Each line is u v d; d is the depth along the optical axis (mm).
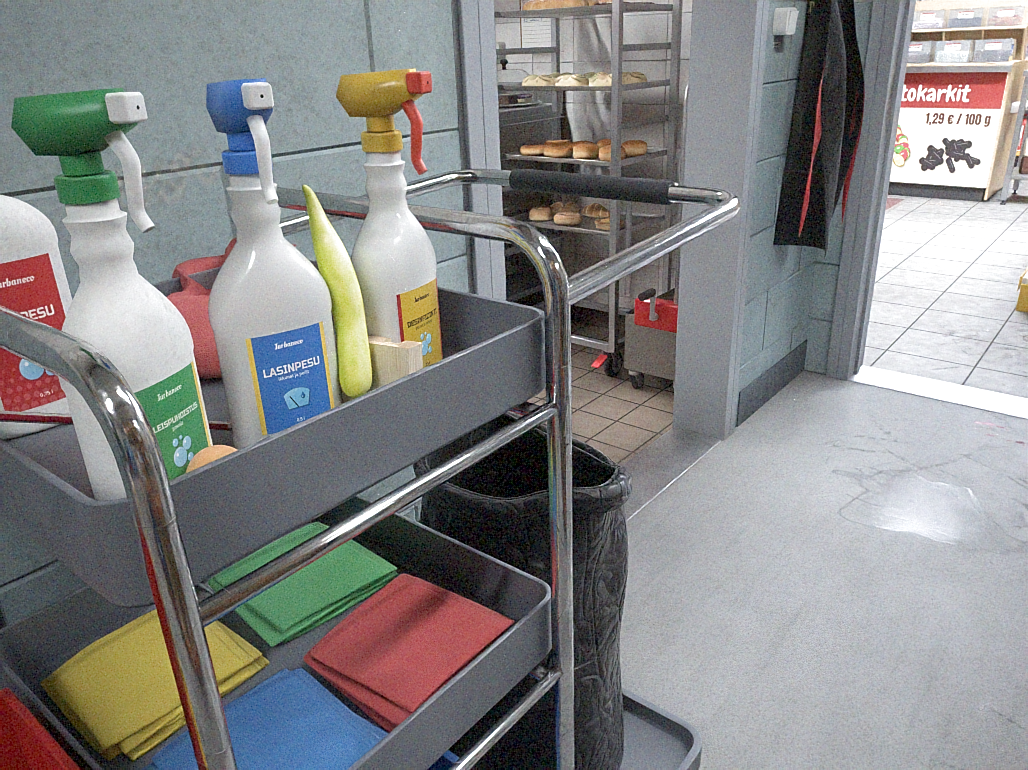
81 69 800
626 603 1705
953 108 5364
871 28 2350
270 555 918
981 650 1539
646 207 3038
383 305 623
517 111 2910
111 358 446
